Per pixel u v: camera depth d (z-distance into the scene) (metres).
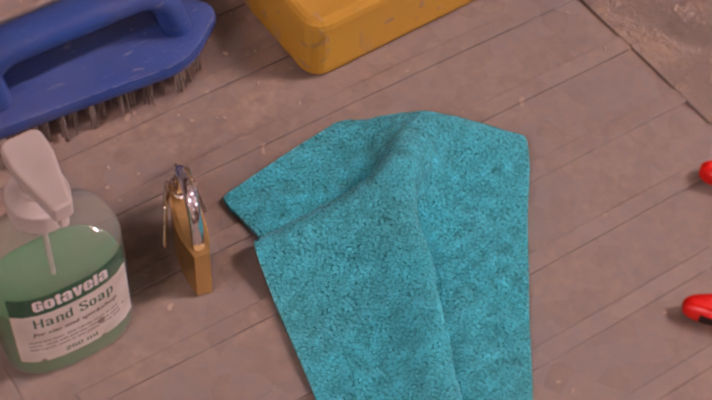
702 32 1.021
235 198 0.929
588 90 0.991
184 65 0.952
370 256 0.896
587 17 1.026
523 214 0.930
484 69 0.997
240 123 0.966
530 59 1.004
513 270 0.905
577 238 0.924
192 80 0.985
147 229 0.920
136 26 0.961
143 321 0.884
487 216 0.928
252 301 0.894
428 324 0.869
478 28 1.015
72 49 0.949
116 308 0.849
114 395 0.855
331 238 0.896
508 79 0.993
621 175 0.954
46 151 0.745
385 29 0.989
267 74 0.989
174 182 0.871
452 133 0.938
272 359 0.873
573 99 0.986
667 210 0.940
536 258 0.915
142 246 0.913
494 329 0.884
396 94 0.983
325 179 0.938
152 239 0.916
